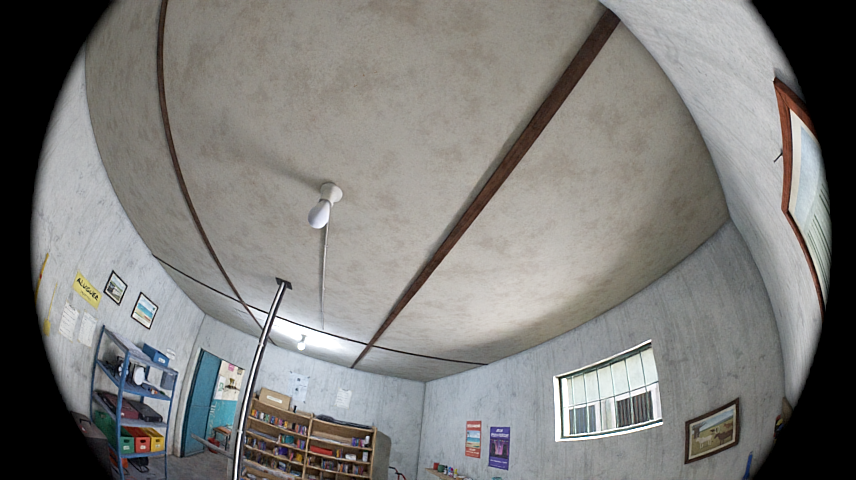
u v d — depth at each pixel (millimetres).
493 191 673
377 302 1299
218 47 326
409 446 2830
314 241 928
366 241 900
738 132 156
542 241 825
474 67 427
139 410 619
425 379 3358
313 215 620
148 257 1310
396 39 388
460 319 1391
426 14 343
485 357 2083
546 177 623
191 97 417
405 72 447
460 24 356
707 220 609
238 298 1628
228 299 1745
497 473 1424
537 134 523
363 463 2249
